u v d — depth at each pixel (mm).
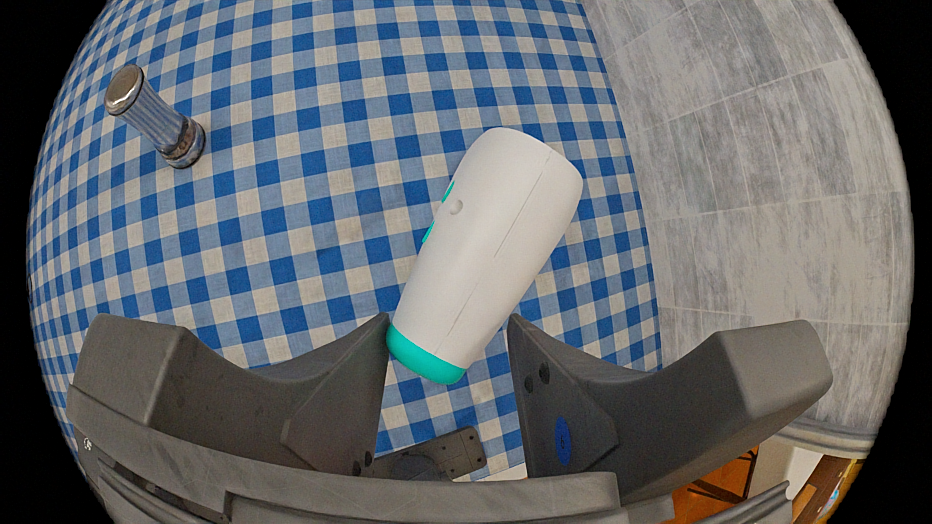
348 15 446
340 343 96
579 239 548
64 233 296
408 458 439
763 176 359
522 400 119
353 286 449
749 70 329
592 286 553
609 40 546
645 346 588
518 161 115
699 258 493
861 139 200
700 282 498
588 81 565
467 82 499
